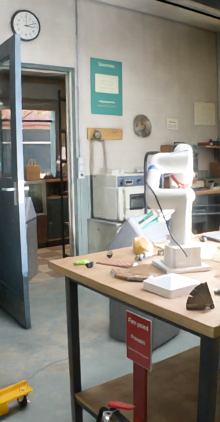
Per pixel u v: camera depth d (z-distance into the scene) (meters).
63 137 8.779
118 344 2.729
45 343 2.756
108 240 4.109
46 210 5.789
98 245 4.264
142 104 4.717
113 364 2.450
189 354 2.112
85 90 4.262
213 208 5.581
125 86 4.557
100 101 4.376
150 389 1.786
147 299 1.240
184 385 1.807
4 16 3.678
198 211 4.554
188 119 5.169
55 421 1.877
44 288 3.984
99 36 4.303
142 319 1.205
